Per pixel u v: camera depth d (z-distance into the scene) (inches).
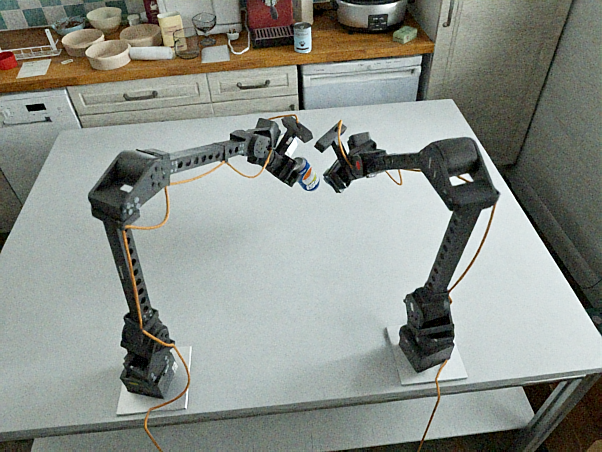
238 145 44.90
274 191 64.15
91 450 59.02
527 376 43.85
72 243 58.25
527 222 58.37
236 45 82.42
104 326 49.33
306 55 78.82
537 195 97.74
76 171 68.85
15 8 89.38
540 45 84.06
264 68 80.28
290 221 59.84
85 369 45.80
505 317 48.57
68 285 53.46
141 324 38.07
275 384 44.13
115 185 34.26
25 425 41.91
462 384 43.55
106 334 48.62
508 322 48.12
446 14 77.73
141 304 38.08
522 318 48.41
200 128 75.98
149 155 33.80
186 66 77.39
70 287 53.24
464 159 31.78
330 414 61.52
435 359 43.72
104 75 76.56
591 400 68.34
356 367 45.12
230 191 64.44
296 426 60.53
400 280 52.51
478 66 85.31
